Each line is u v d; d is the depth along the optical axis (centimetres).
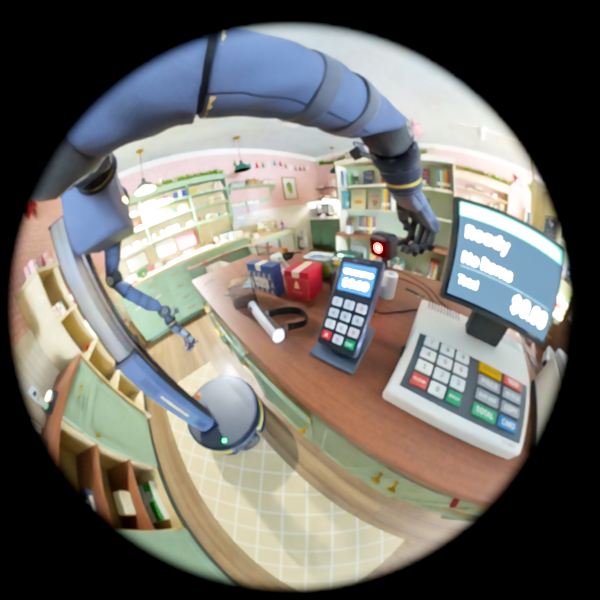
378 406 19.2
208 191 196.1
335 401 21.7
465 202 11.6
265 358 31.2
